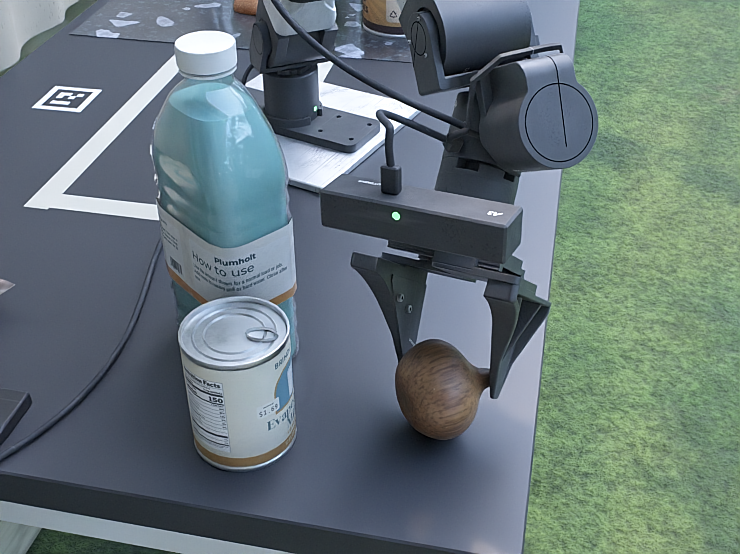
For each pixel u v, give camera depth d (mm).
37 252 899
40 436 703
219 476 671
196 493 658
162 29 1351
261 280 701
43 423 714
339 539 636
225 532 659
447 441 697
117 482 667
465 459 683
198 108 656
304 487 662
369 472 673
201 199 662
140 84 1204
